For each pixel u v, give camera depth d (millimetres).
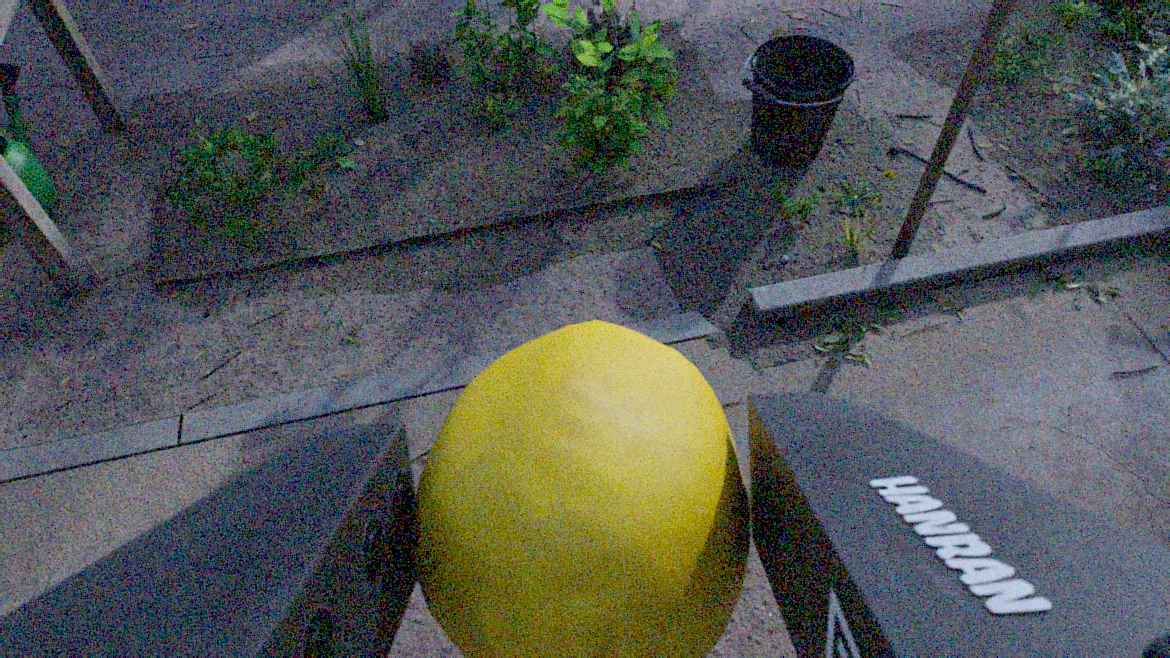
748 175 1628
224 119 1746
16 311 1420
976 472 91
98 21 2057
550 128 1718
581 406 107
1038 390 1284
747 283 1434
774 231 1523
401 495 116
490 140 1690
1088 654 61
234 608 76
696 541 103
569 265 1475
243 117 1754
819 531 83
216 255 1476
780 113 1537
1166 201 1561
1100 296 1408
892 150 1668
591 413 107
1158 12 1912
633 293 1428
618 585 98
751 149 1681
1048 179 1608
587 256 1489
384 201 1572
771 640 1036
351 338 1369
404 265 1476
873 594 70
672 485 104
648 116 1610
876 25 1996
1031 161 1646
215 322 1397
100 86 1670
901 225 1526
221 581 81
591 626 97
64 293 1426
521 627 97
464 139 1690
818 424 108
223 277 1463
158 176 1653
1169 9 1866
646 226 1535
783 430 107
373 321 1394
